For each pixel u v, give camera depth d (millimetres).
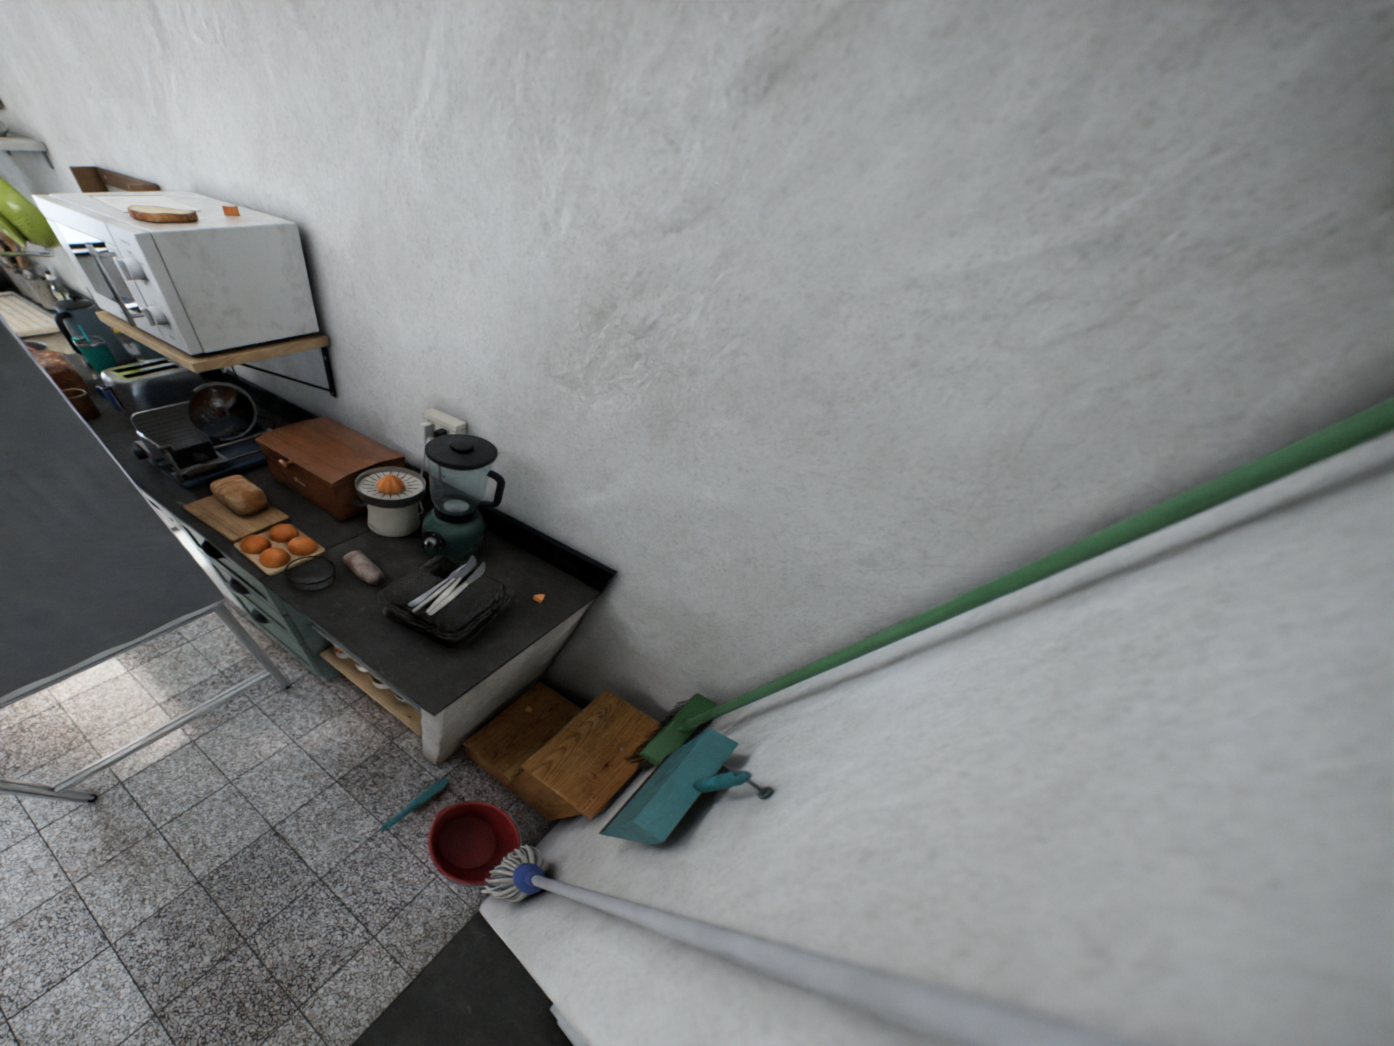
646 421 789
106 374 1388
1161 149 360
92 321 1655
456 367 976
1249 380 403
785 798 548
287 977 1239
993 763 353
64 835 1427
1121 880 229
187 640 1946
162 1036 1148
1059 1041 159
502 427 1012
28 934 1261
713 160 521
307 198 921
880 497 644
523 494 1123
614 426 835
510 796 1603
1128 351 433
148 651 1893
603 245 648
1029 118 386
